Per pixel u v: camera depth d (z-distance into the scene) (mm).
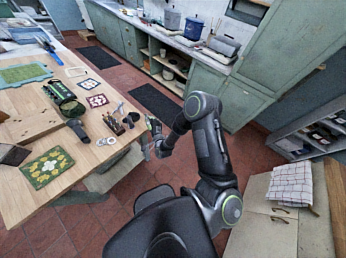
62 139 572
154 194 987
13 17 1257
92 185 970
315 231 573
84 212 1015
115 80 2199
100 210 1041
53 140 562
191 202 198
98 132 629
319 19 736
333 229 518
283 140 1642
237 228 998
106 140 610
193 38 1525
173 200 196
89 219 993
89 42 2937
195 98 277
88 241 917
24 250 837
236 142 1804
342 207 557
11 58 864
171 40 1567
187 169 1409
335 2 671
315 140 1460
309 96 1382
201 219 187
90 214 1013
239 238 912
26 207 408
